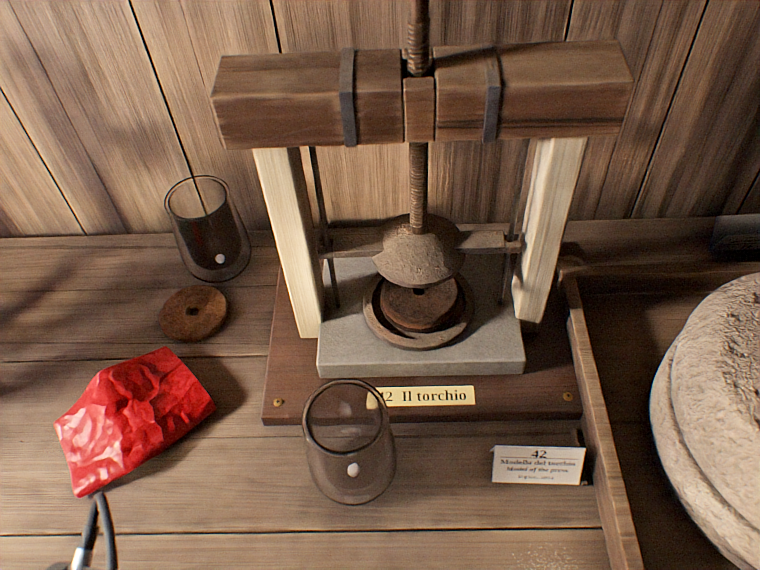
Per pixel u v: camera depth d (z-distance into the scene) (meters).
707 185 0.822
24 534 0.639
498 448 0.622
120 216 0.868
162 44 0.670
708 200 0.842
